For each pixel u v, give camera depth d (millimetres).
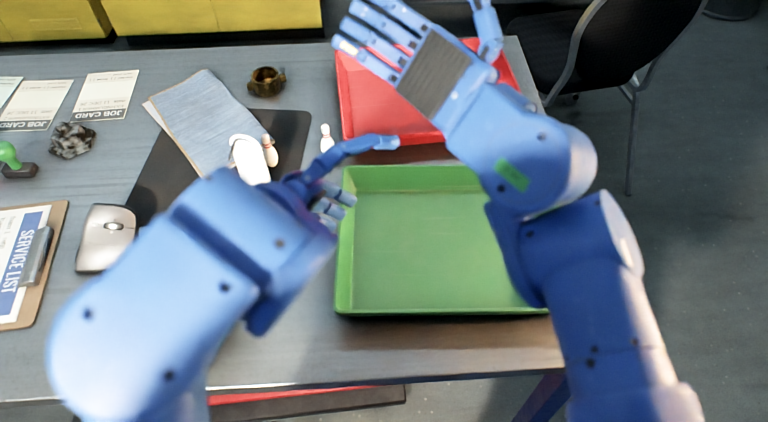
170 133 932
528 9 2726
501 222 440
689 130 2149
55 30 2413
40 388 650
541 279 420
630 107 2240
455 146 438
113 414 259
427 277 748
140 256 278
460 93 480
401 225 806
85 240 741
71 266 763
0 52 2495
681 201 1912
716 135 2131
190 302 279
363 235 794
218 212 310
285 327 703
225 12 2344
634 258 413
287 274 308
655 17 1388
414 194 845
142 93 1012
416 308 717
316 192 474
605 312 374
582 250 397
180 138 924
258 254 310
